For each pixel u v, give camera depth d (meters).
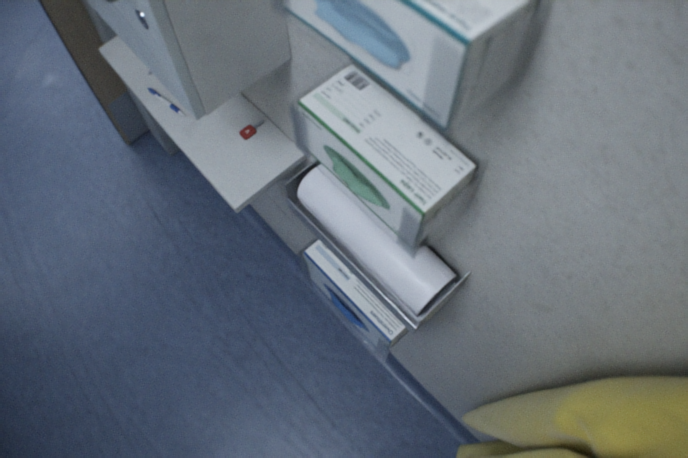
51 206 2.009
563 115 0.382
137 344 1.761
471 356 0.998
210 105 0.669
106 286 1.855
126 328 1.786
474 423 1.010
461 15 0.293
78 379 1.699
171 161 2.084
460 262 0.743
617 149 0.354
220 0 0.540
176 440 1.618
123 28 0.677
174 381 1.707
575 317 0.571
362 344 1.762
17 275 1.874
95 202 2.011
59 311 1.810
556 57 0.345
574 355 0.633
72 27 1.461
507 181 0.512
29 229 1.964
